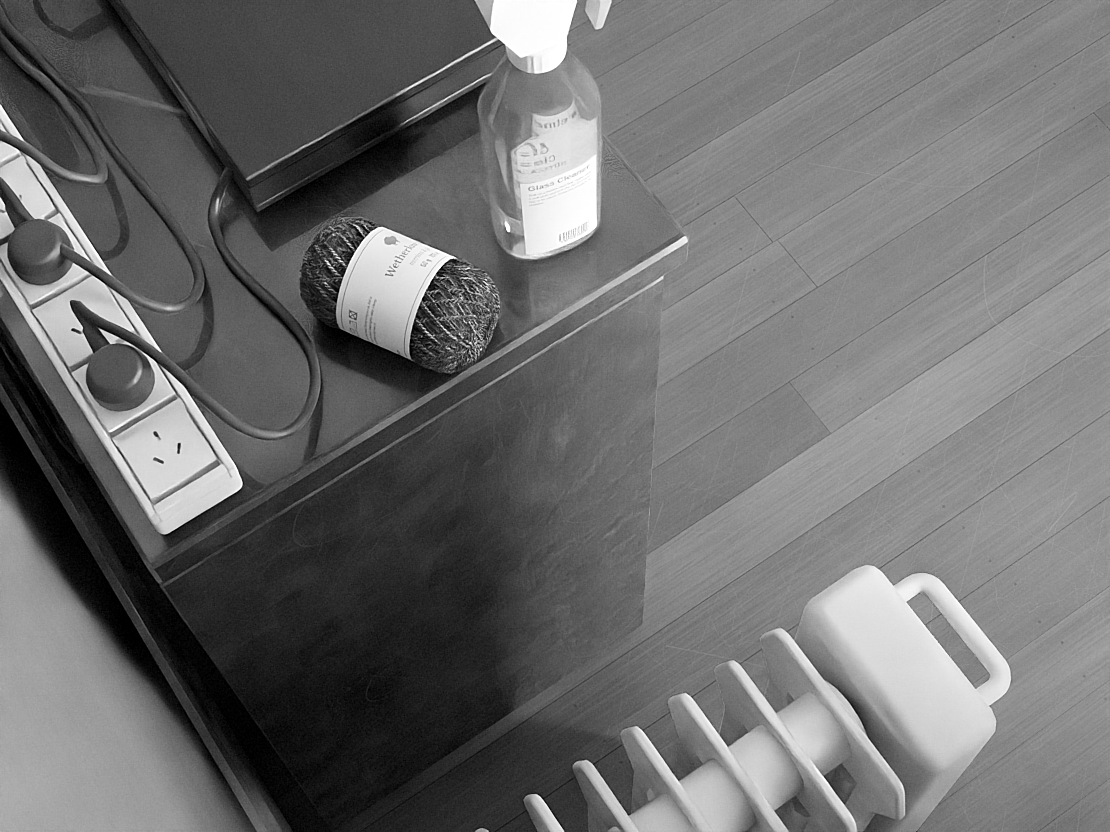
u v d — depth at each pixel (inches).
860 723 46.49
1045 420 76.06
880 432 75.98
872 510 74.47
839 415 76.36
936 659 46.42
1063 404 76.36
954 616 48.28
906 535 73.97
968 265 79.35
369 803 69.13
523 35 36.94
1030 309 78.34
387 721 62.04
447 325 41.30
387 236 42.27
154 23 45.63
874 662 46.40
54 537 50.44
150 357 40.87
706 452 75.75
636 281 45.05
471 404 44.96
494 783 69.93
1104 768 69.68
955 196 80.88
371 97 44.52
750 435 76.05
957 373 77.09
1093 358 77.26
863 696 46.54
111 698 37.63
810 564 73.52
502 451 48.69
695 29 85.12
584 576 62.42
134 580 67.06
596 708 71.12
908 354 77.53
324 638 51.88
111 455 40.95
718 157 82.03
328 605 50.00
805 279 79.22
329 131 44.13
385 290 41.51
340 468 43.31
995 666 47.66
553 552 58.25
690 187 81.38
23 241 42.34
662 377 77.30
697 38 84.90
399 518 48.07
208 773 53.66
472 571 54.98
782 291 78.98
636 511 60.10
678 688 71.40
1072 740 70.18
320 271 41.93
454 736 68.82
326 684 55.17
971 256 79.54
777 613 72.65
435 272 41.56
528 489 52.23
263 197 44.58
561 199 42.15
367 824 69.35
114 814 26.72
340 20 45.55
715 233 80.32
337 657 53.83
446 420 44.82
